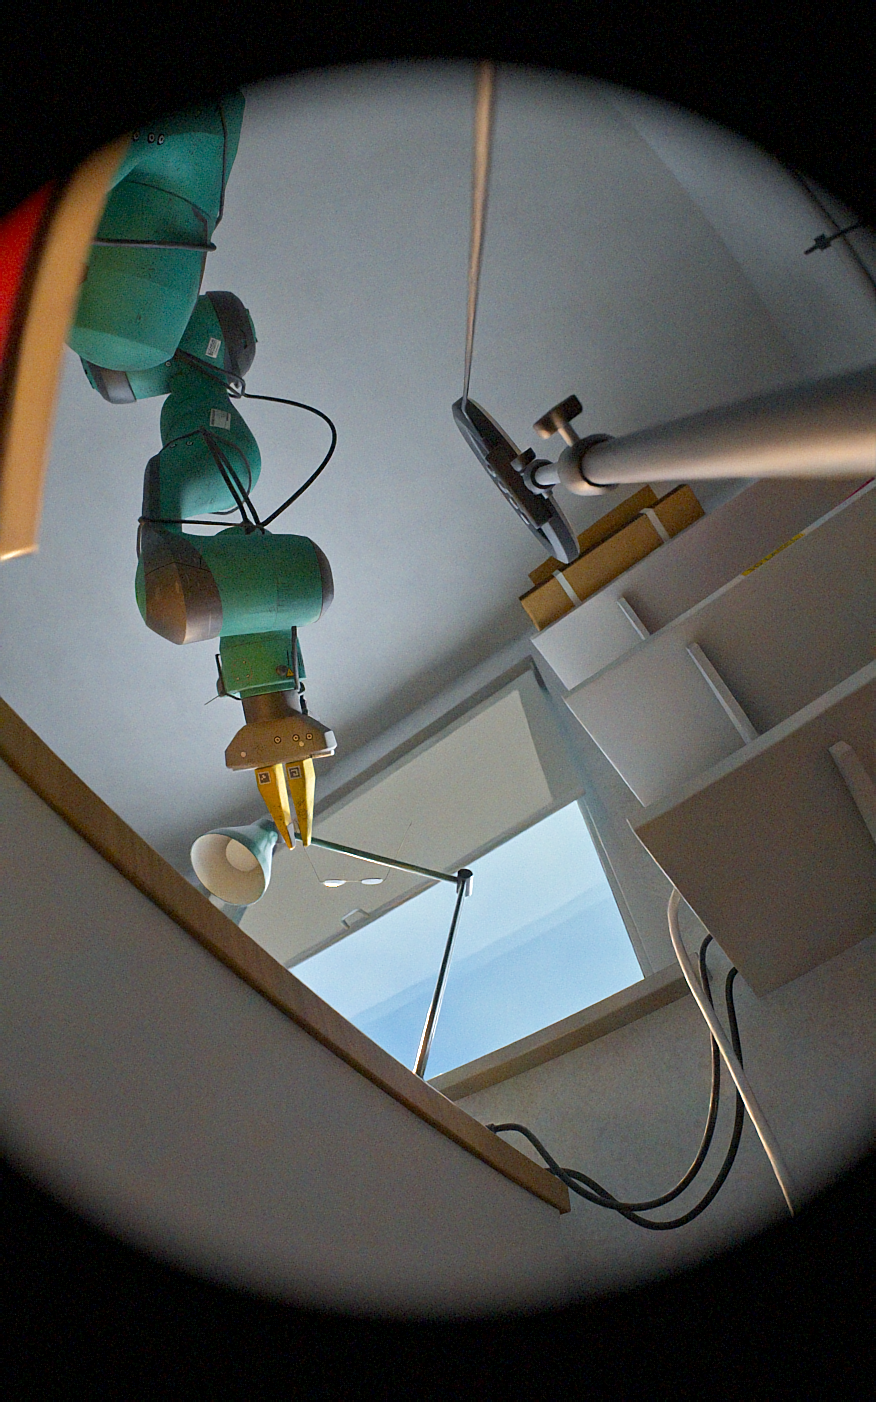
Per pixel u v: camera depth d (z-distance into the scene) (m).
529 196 1.549
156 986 0.263
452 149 1.505
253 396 0.687
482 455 0.798
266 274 1.654
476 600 1.997
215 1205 0.210
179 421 0.621
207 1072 0.254
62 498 1.918
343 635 2.060
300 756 0.618
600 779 0.969
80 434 1.839
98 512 1.933
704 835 0.418
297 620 0.541
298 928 1.319
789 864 0.426
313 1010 0.333
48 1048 0.202
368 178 1.545
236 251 1.630
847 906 0.439
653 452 0.201
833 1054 0.406
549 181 1.529
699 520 0.895
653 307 1.648
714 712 0.685
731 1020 0.451
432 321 1.693
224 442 0.602
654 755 0.708
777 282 1.490
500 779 1.265
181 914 0.298
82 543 1.974
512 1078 0.598
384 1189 0.287
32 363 0.100
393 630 2.047
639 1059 0.522
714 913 0.444
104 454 1.862
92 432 1.837
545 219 1.572
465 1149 0.364
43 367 0.104
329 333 1.714
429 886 1.095
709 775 0.411
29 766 0.272
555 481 0.441
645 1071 0.508
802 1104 0.391
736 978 0.525
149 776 2.303
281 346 1.731
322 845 0.829
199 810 2.350
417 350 1.725
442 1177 0.328
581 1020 0.574
